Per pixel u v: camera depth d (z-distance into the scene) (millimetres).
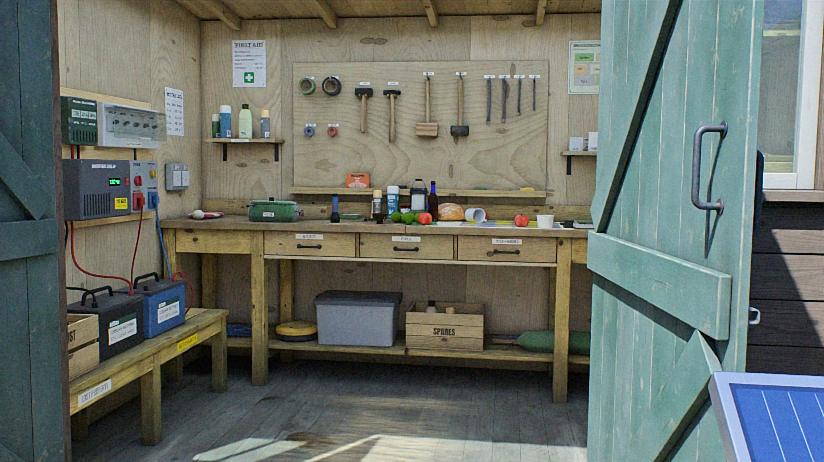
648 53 1333
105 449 2870
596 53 3870
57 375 2020
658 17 1281
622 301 1547
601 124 1732
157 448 2886
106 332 2651
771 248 1761
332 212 3691
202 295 4227
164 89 3760
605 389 1671
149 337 2986
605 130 1696
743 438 809
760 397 850
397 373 3982
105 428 3100
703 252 1122
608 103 1672
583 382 3850
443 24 3977
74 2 2967
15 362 1873
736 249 1009
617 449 1572
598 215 1674
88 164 2897
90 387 2443
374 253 3582
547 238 3453
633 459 1396
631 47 1503
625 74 1541
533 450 2908
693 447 1153
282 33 4111
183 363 4056
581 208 3933
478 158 3998
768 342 1781
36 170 1920
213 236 3695
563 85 3912
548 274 4010
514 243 3477
